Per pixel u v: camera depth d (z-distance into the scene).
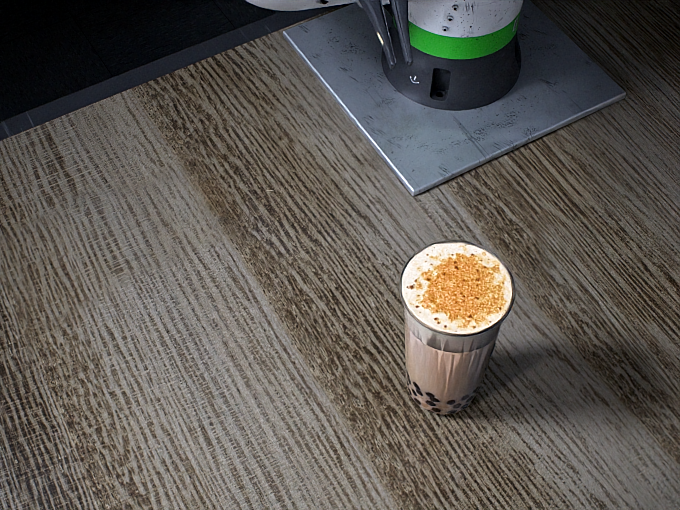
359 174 1.090
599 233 1.044
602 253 1.029
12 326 0.982
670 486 0.885
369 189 1.078
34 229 1.050
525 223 1.052
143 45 2.371
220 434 0.916
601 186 1.080
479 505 0.876
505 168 1.094
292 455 0.904
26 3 2.460
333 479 0.891
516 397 0.936
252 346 0.968
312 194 1.075
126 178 1.088
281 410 0.929
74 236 1.044
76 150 1.112
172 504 0.878
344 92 1.147
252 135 1.123
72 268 1.021
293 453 0.905
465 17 1.038
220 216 1.058
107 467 0.897
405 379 0.947
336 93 1.146
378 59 1.177
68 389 0.942
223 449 0.907
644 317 0.985
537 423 0.921
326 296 1.001
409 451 0.906
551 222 1.052
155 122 1.135
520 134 1.110
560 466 0.896
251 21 2.417
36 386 0.944
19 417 0.926
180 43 2.375
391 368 0.954
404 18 0.863
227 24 2.411
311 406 0.932
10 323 0.984
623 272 1.016
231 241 1.040
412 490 0.884
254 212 1.061
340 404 0.933
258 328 0.980
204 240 1.041
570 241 1.038
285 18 1.237
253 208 1.064
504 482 0.888
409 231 1.046
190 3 2.455
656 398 0.935
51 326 0.982
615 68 1.182
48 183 1.085
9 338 0.974
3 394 0.939
